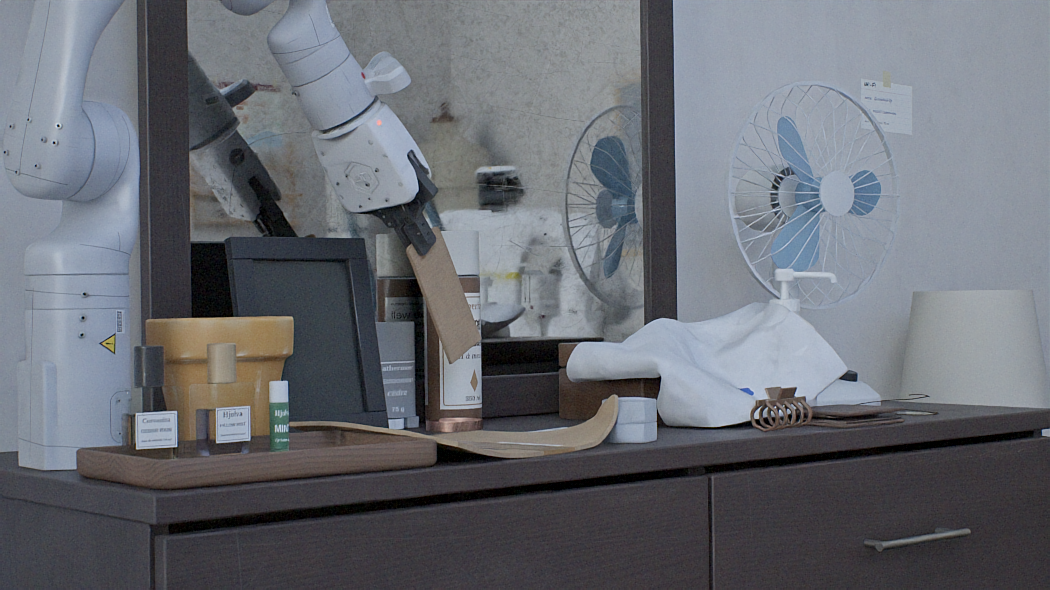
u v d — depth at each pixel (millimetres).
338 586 1452
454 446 1534
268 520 1901
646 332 2007
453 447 1551
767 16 2523
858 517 1896
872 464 1913
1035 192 2964
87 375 1544
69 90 1519
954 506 2010
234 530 1388
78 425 1541
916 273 2748
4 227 1766
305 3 1749
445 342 1902
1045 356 2980
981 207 2862
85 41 1519
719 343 2042
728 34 2469
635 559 1676
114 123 1573
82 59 1520
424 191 1830
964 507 2022
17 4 1777
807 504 1841
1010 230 2915
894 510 1937
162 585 1350
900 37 2725
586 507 1635
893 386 2708
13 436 1771
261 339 1653
